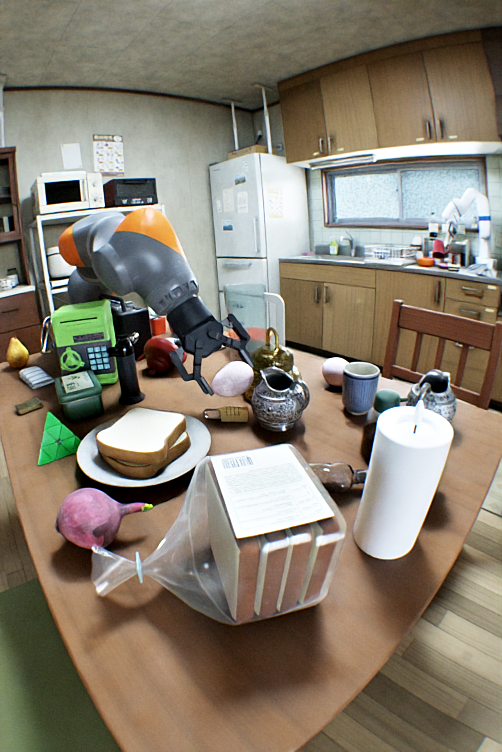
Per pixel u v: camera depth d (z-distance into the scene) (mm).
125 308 919
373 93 1751
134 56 1783
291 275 2717
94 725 288
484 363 1579
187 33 1549
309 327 2706
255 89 2501
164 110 2579
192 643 235
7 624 446
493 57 990
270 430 561
